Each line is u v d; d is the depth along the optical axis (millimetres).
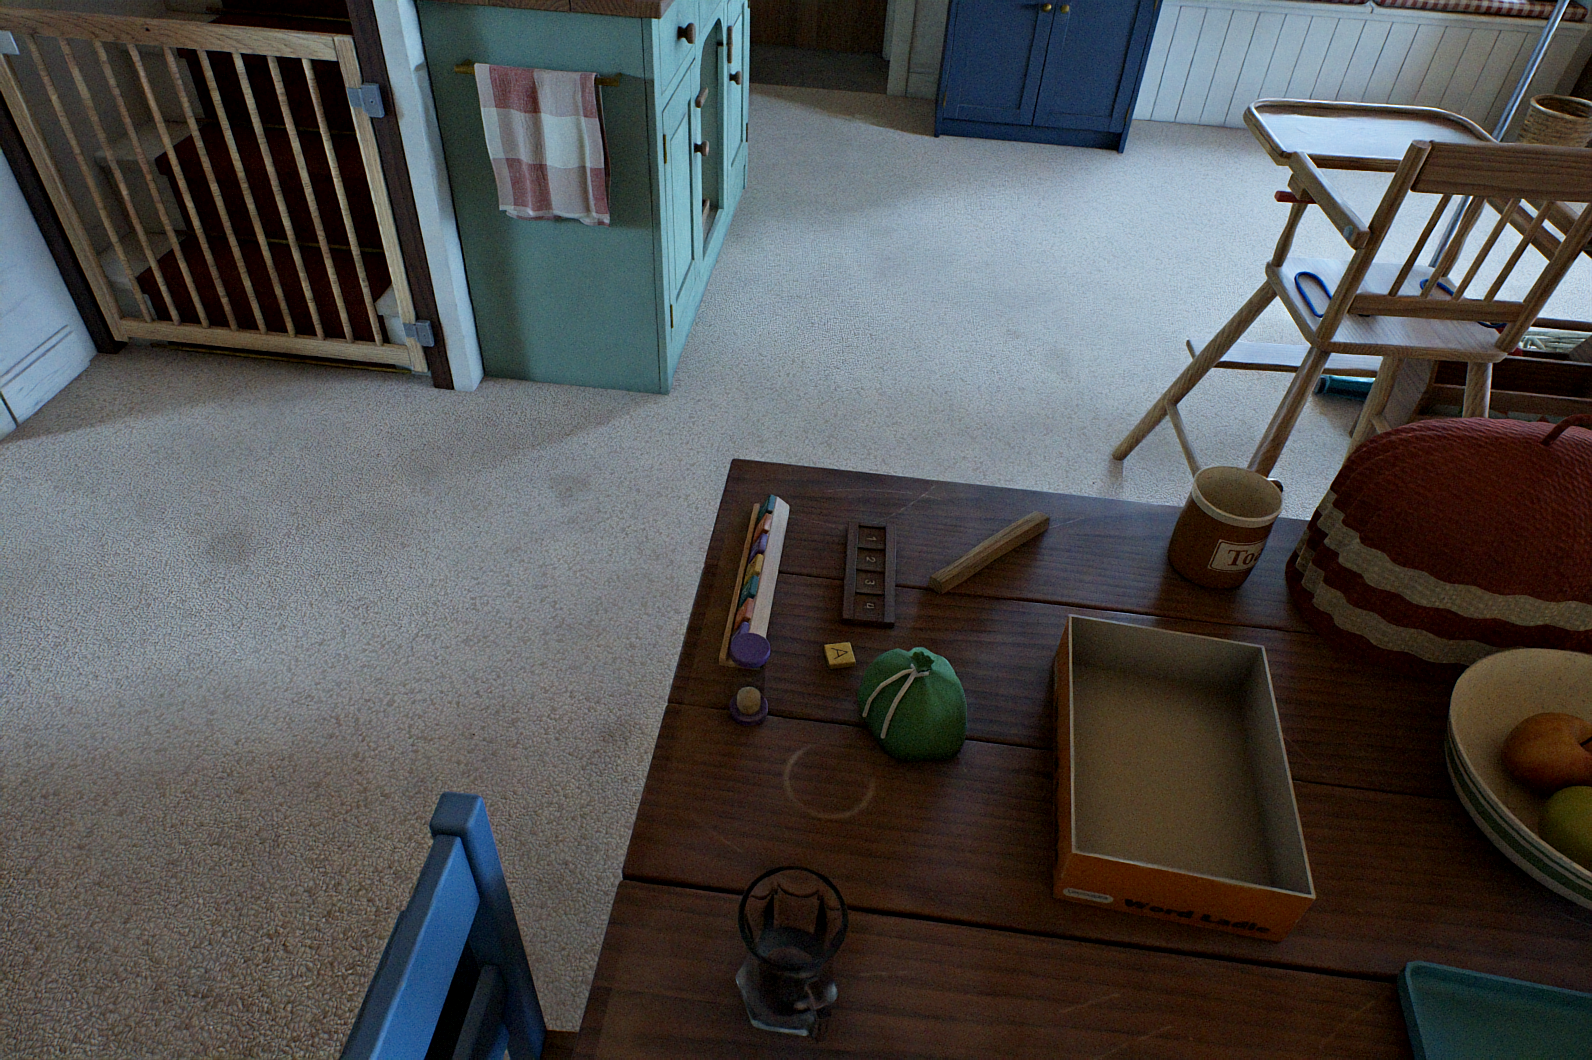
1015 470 2320
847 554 991
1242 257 3160
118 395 2394
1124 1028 675
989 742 846
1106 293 2954
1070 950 713
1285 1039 674
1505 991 691
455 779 1657
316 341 2411
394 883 1520
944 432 2418
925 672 806
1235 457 2391
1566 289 3089
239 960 1426
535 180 2088
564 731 1736
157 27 1964
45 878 1504
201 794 1618
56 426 2298
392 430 2337
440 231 2187
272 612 1910
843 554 1003
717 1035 661
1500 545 825
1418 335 1706
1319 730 865
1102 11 3447
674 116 2196
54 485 2150
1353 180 3646
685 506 2182
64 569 1970
